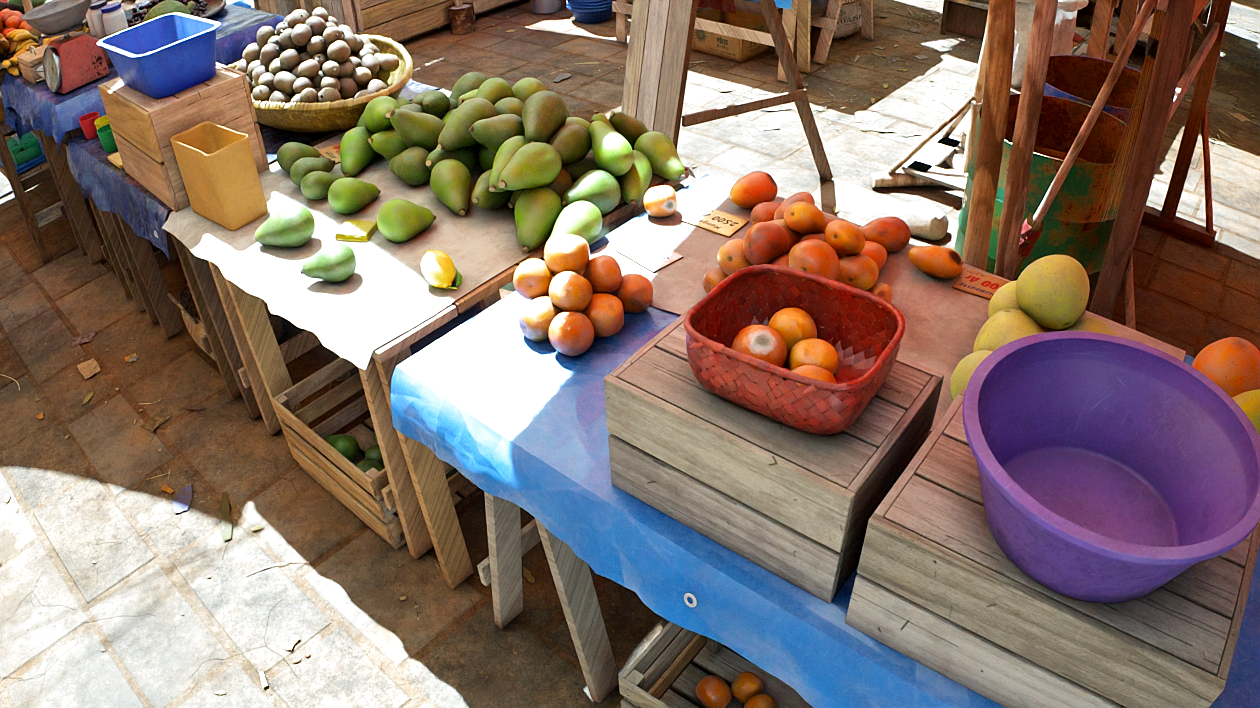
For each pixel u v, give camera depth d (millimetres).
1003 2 1483
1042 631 842
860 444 1023
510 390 1437
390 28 5152
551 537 1522
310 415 2337
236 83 2007
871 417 1059
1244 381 1205
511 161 1750
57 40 2501
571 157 1871
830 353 1074
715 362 1037
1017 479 959
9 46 2935
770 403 1019
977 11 5026
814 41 4837
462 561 2020
